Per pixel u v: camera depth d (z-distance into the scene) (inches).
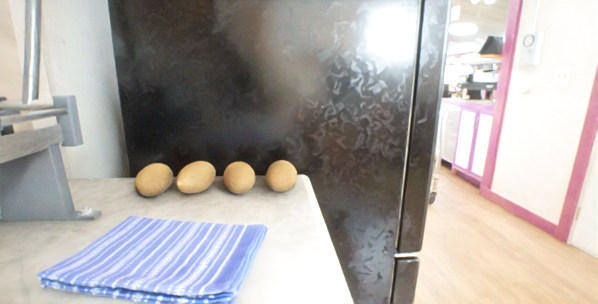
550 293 61.52
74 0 30.69
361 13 26.06
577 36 77.01
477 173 123.46
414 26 26.66
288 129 28.30
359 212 31.11
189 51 25.85
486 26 275.26
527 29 93.23
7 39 22.28
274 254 15.39
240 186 22.23
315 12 25.77
